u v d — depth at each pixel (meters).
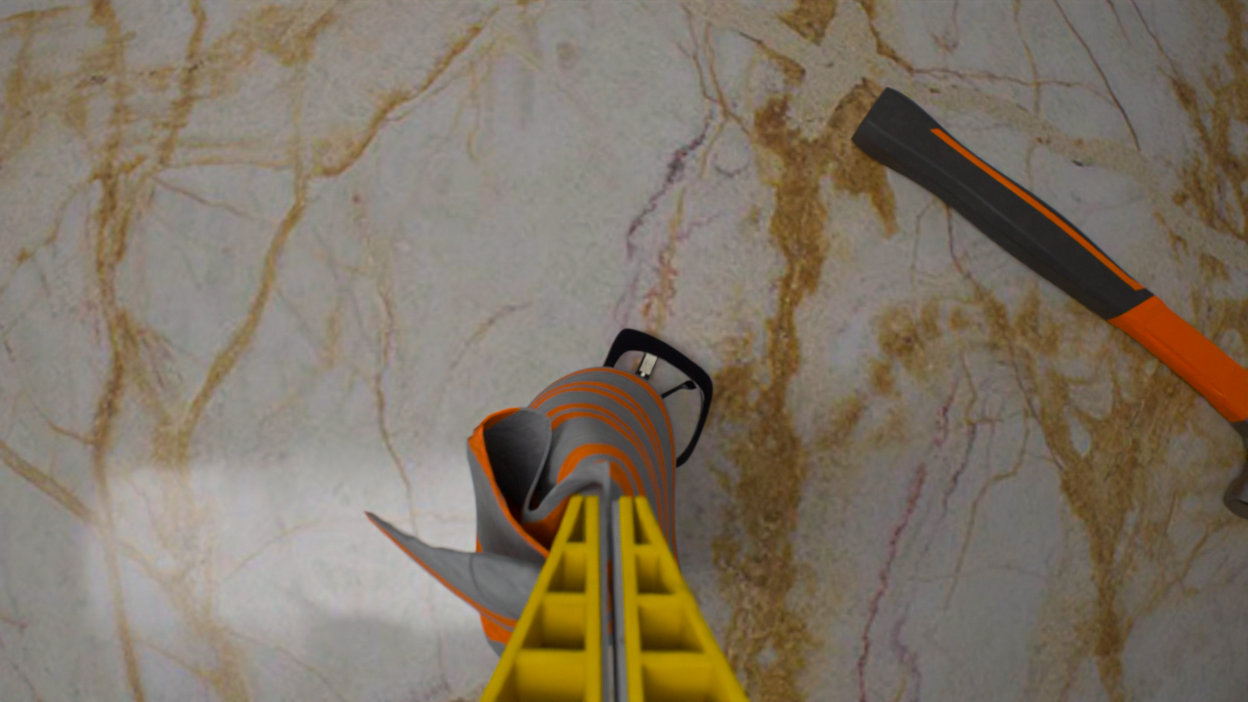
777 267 0.515
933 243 0.524
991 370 0.513
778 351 0.507
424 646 0.467
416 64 0.523
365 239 0.503
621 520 0.140
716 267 0.513
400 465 0.483
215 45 0.518
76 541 0.463
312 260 0.499
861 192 0.527
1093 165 0.542
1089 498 0.504
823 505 0.494
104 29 0.515
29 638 0.451
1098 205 0.537
